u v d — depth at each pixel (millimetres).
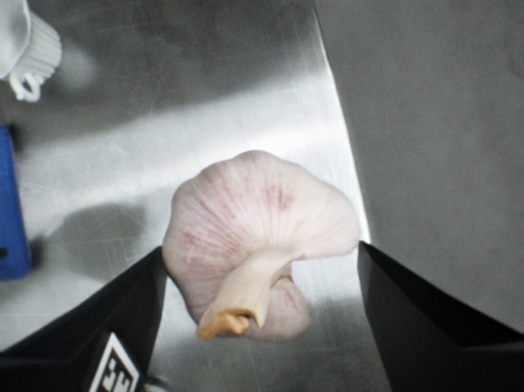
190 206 110
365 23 1133
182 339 279
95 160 267
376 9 1129
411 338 89
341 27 1133
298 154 268
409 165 1171
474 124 1163
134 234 271
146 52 261
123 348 91
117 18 258
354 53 1140
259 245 105
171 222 115
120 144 266
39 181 267
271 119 266
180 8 258
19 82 213
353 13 1129
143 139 266
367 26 1133
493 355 60
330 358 281
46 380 62
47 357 70
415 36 1137
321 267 275
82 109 263
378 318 108
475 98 1156
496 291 1211
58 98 262
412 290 93
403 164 1171
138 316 100
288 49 262
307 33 261
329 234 106
